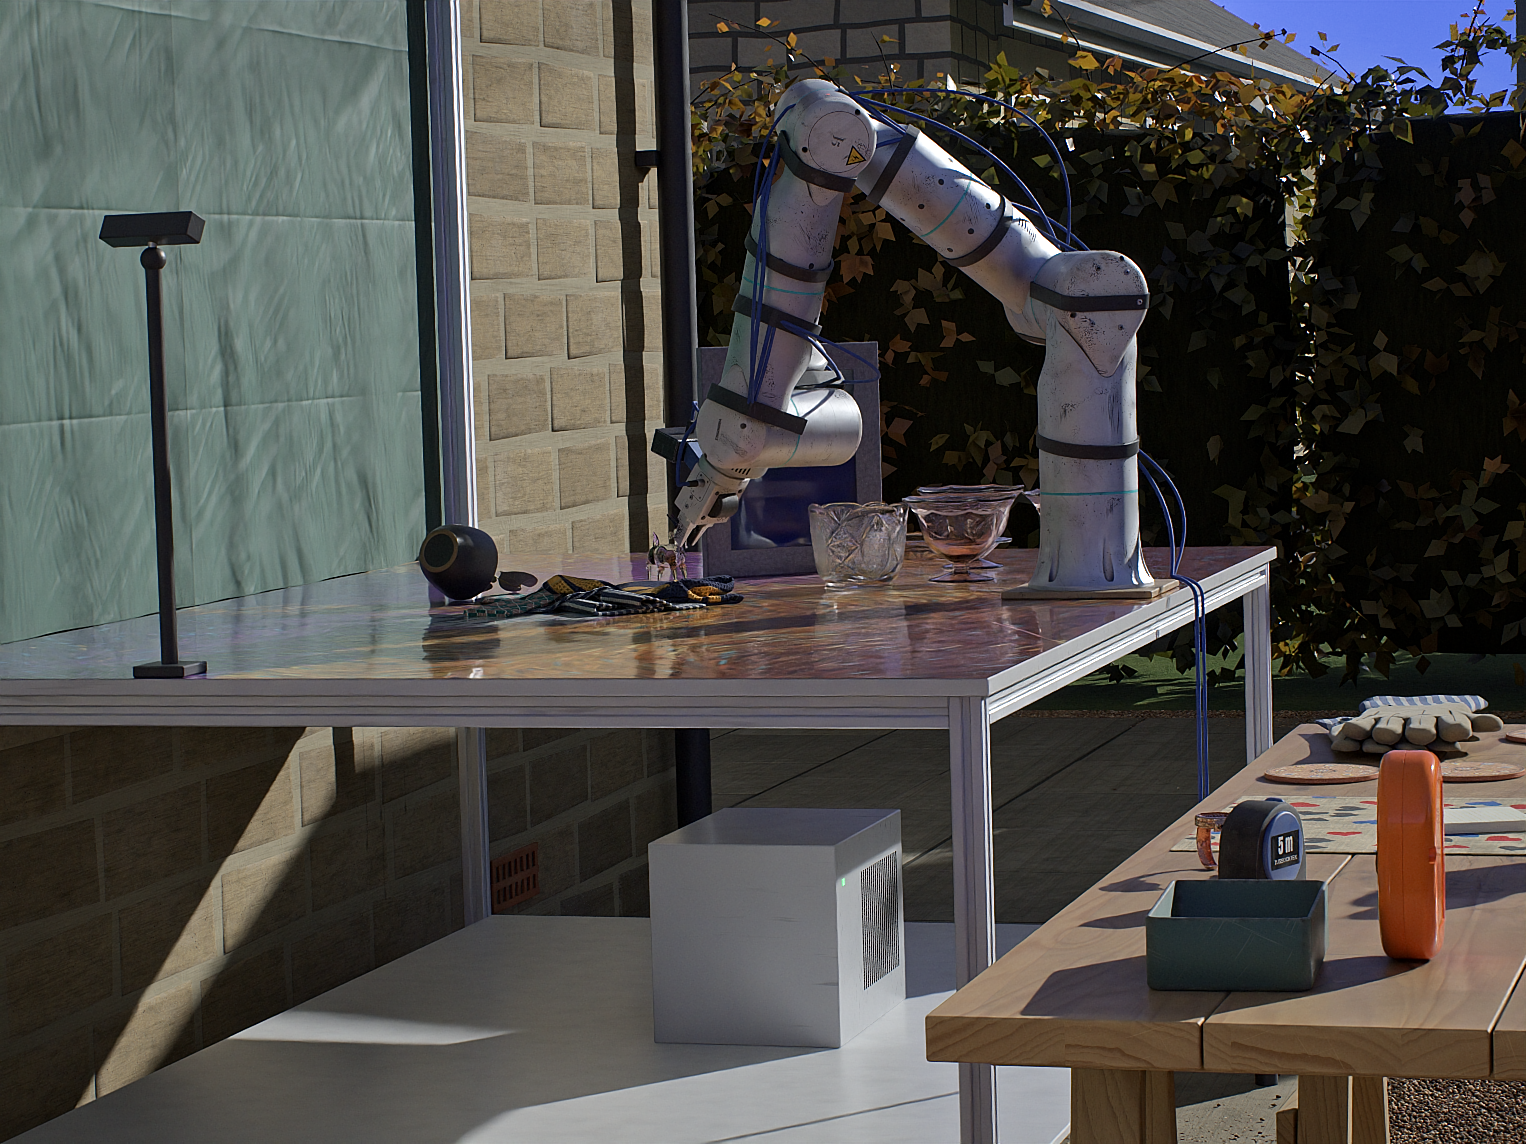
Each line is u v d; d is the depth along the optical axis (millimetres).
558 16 6744
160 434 4019
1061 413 4724
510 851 6472
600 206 6951
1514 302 10802
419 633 4478
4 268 4522
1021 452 11229
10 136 4547
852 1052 4772
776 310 4643
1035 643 4110
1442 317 10873
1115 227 11116
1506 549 10883
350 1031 5012
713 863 4830
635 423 7144
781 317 4646
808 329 4674
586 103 6881
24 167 4586
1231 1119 5374
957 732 3774
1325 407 10866
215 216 5111
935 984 5229
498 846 6418
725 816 5087
